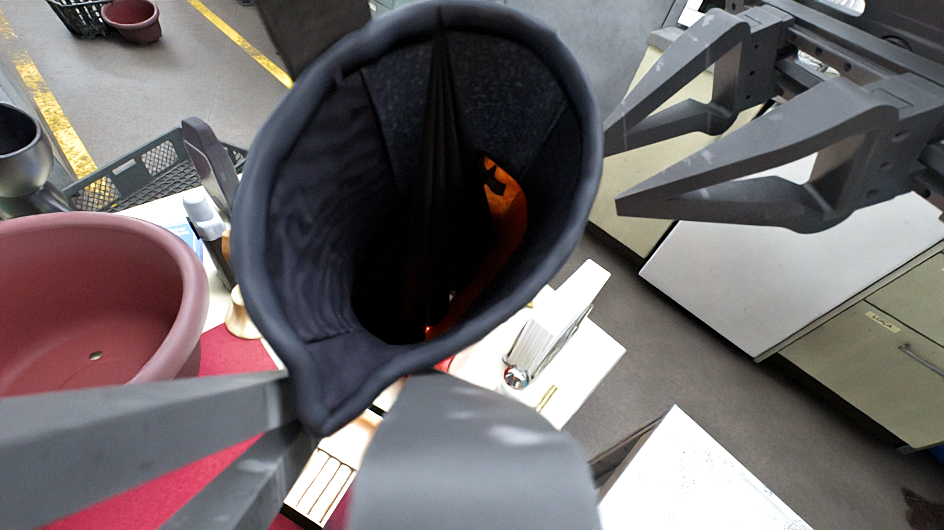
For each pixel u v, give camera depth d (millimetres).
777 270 1320
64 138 1760
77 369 447
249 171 68
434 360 78
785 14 159
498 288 128
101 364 452
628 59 1906
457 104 84
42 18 2435
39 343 451
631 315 1625
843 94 114
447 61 71
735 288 1450
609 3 1852
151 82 2169
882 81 120
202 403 57
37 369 440
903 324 1177
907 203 1023
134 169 1589
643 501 445
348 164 101
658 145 1450
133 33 2329
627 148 189
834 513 1223
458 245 158
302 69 74
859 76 134
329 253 111
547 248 95
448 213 128
